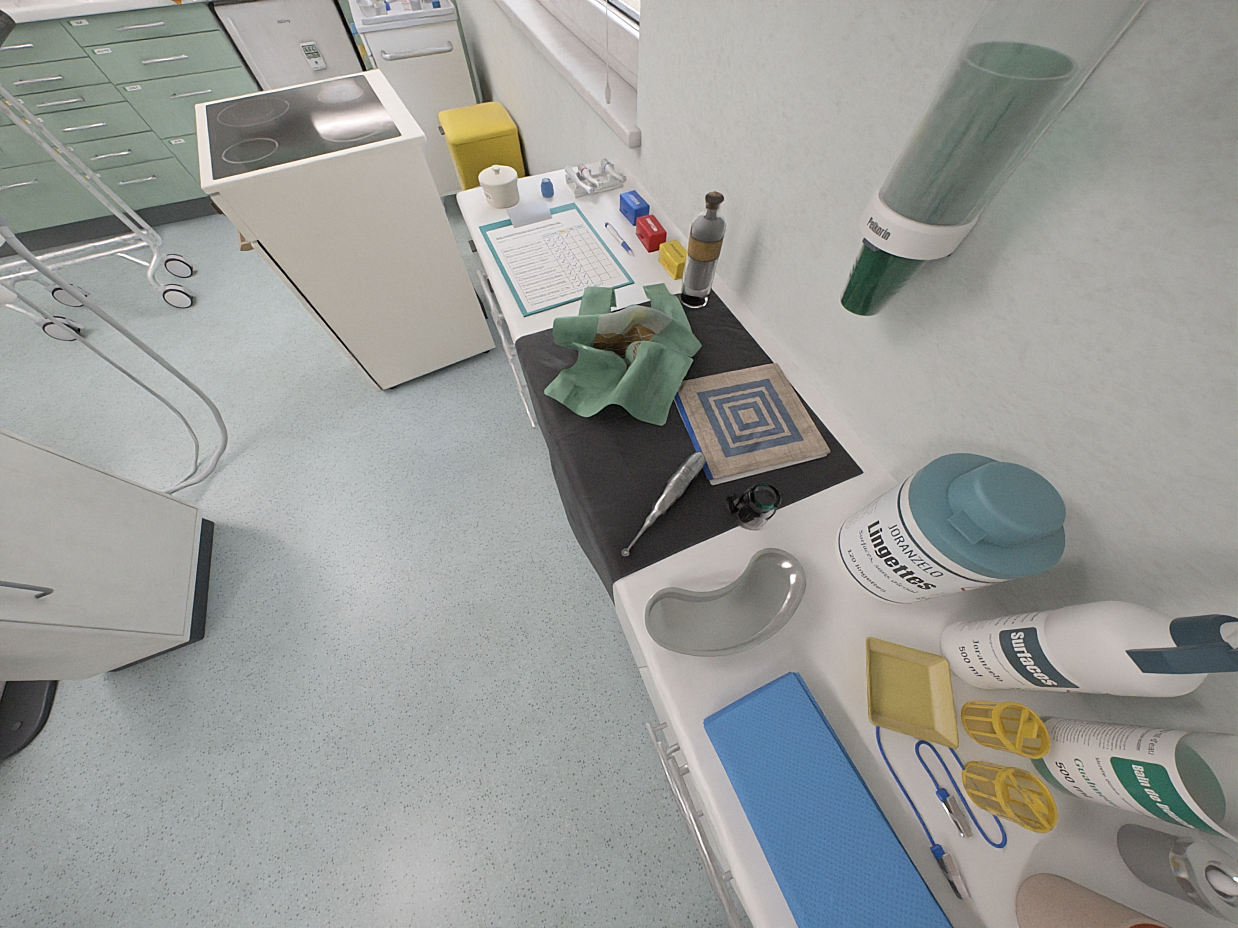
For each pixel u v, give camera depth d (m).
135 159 2.117
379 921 0.949
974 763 0.375
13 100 1.470
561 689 1.183
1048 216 0.310
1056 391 0.342
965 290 0.380
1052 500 0.311
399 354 1.609
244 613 1.298
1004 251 0.342
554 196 0.889
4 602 0.845
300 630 1.271
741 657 0.429
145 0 1.736
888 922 0.307
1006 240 0.339
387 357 1.593
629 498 0.522
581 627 1.267
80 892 0.979
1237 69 0.220
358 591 1.329
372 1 1.787
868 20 0.377
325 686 1.193
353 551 1.397
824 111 0.448
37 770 1.099
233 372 1.817
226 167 1.029
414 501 1.490
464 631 1.265
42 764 1.106
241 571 1.366
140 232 1.819
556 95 1.209
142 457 1.597
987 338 0.377
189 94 1.985
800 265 0.556
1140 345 0.289
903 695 0.405
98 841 1.025
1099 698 0.394
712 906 0.956
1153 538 0.318
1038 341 0.342
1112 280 0.290
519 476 1.537
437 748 1.115
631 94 0.914
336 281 1.290
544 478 1.532
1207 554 0.294
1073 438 0.343
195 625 1.248
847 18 0.393
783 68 0.476
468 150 1.722
